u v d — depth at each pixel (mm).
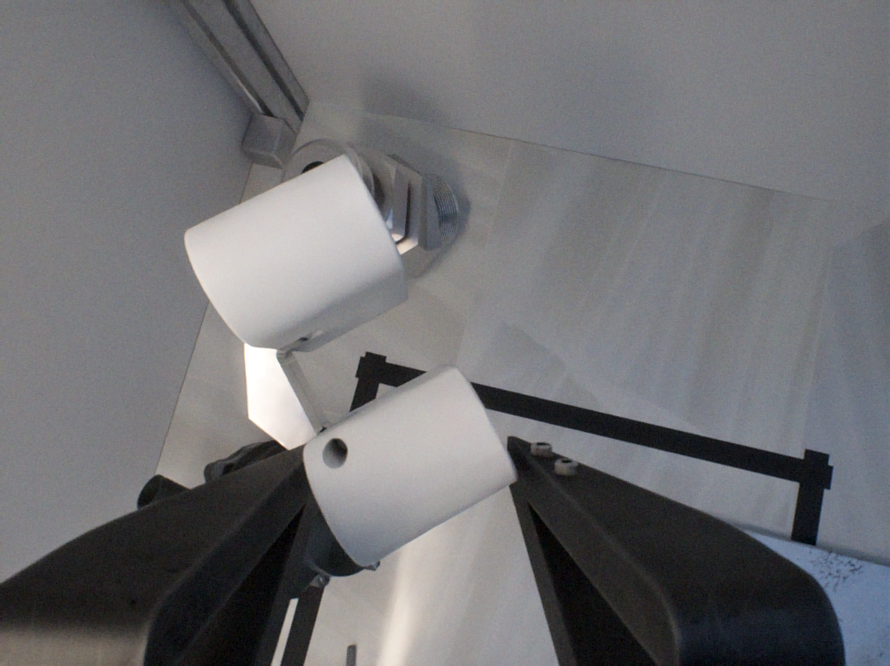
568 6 310
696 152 416
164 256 397
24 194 283
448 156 466
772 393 417
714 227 440
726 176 438
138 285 378
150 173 365
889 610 379
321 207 114
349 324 172
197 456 443
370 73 421
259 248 113
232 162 451
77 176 311
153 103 354
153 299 396
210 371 453
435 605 412
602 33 323
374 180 351
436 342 442
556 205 452
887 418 407
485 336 440
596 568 90
